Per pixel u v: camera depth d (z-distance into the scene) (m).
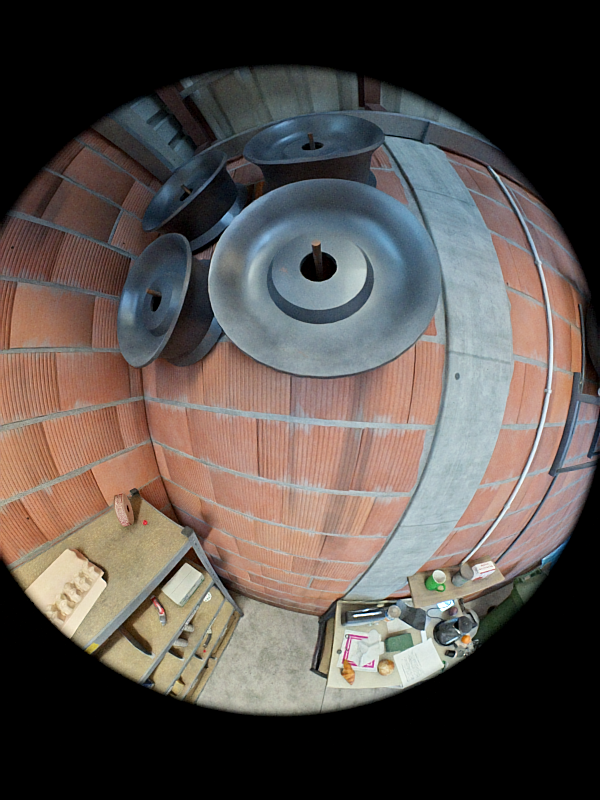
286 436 0.467
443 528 0.313
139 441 0.638
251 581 0.735
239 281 0.286
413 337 0.172
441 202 0.173
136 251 0.460
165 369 0.588
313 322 0.275
